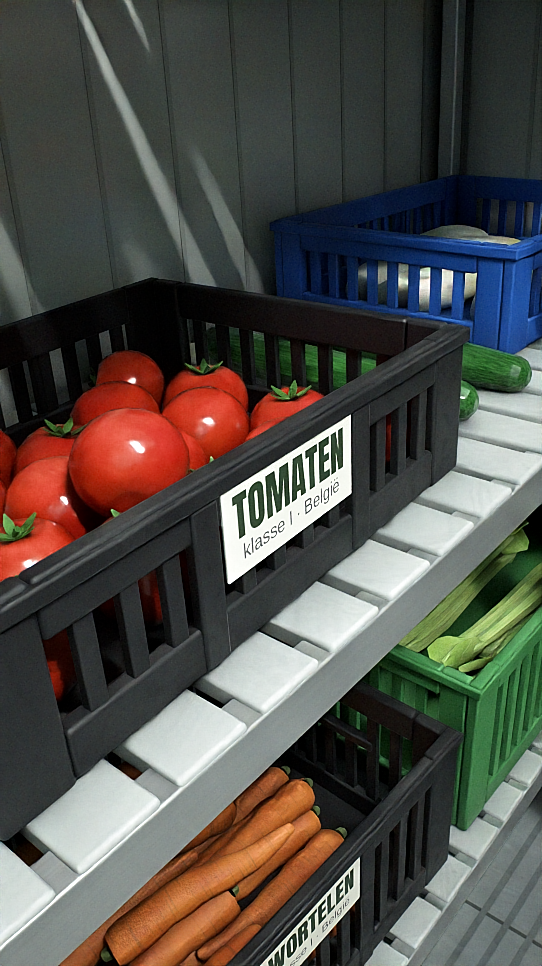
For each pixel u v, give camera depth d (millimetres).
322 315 604
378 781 860
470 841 787
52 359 790
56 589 310
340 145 1041
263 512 409
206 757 367
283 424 416
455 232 1072
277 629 453
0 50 664
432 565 498
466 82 1165
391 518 542
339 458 455
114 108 766
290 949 559
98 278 806
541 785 884
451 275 895
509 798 829
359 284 913
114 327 685
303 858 722
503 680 748
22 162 709
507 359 707
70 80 722
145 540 343
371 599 471
